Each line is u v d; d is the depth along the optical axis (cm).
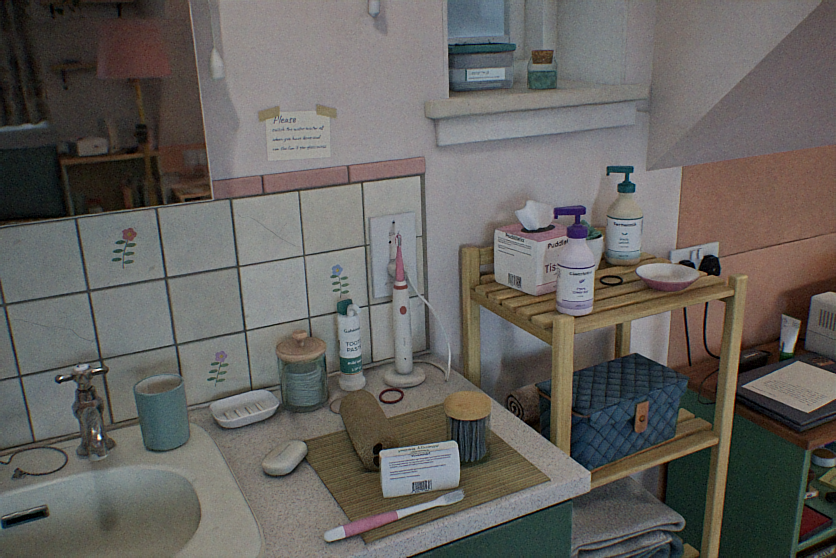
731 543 176.4
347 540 96.9
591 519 151.3
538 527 111.0
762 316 196.7
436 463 104.5
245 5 118.5
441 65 136.4
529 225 139.6
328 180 131.1
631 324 168.8
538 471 109.9
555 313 129.1
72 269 116.5
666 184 168.9
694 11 146.3
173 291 124.4
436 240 145.7
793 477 157.6
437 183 142.5
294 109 126.4
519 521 108.8
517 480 107.9
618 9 152.5
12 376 116.6
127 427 123.2
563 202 157.2
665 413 143.1
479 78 150.0
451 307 151.5
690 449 144.5
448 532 100.3
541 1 167.8
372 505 103.3
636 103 158.9
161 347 126.4
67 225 114.5
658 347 181.9
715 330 189.8
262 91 123.2
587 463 136.1
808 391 166.0
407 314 134.7
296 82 125.3
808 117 168.4
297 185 128.8
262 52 121.5
